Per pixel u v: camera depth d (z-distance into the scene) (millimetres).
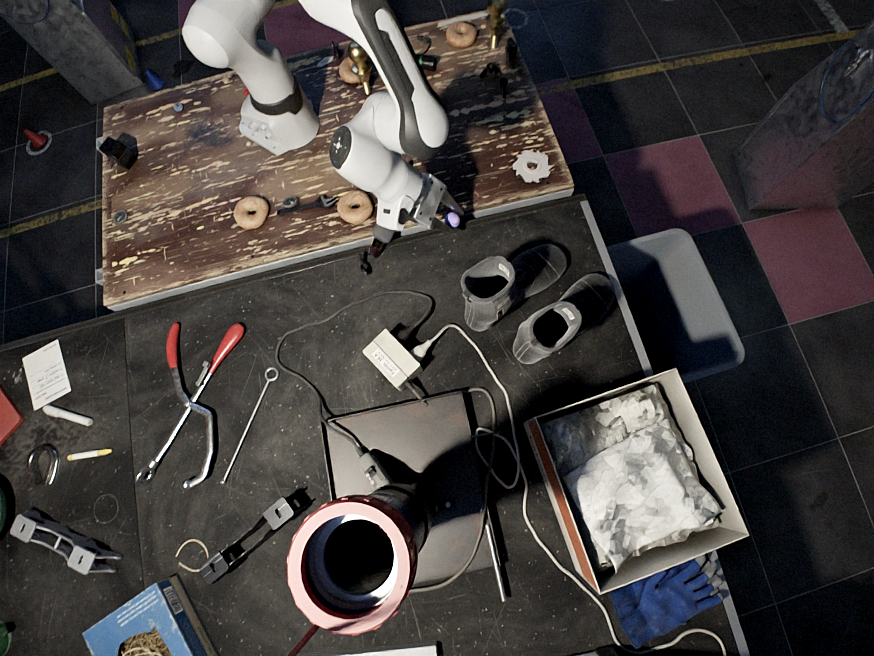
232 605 847
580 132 2008
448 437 900
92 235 1980
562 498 747
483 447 908
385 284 1009
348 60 1140
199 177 1097
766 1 2192
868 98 1247
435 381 947
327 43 2214
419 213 860
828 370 1681
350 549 573
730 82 2056
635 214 1889
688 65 2090
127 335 1005
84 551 826
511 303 874
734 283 1790
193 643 783
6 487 924
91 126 2152
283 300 1010
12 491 921
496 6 1030
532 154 1065
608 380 932
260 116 1025
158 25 2317
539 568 844
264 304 1009
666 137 1985
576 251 1011
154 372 978
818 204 1836
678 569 824
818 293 1764
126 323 1013
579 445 774
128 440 941
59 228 2000
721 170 1930
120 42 2086
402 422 912
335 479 888
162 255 1043
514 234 1028
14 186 2081
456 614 829
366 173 728
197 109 1155
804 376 1680
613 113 2029
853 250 1807
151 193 1091
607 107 2039
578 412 837
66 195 2048
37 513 896
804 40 2113
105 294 1024
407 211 823
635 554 758
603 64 2107
